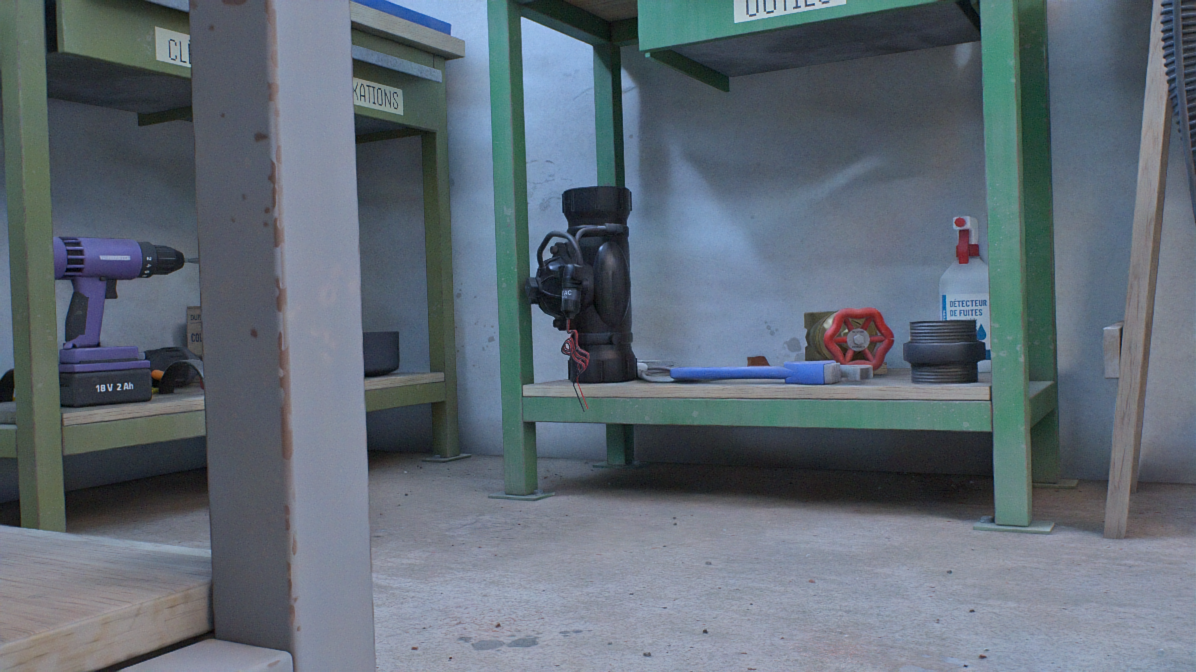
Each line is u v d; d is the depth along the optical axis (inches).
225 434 14.04
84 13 56.40
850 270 72.24
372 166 92.45
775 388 57.38
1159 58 47.56
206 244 14.10
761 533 53.21
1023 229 51.91
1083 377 65.35
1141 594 39.84
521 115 66.09
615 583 44.39
